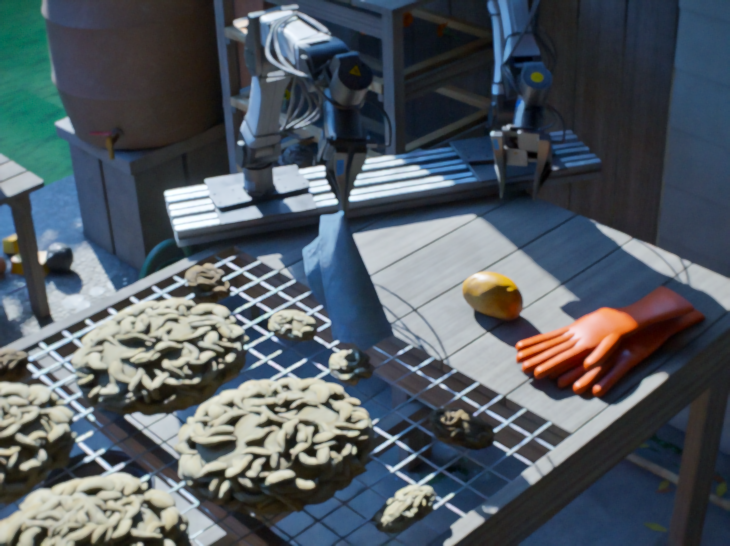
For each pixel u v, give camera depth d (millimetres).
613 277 2218
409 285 2217
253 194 2406
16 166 3584
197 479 1682
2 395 1849
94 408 1938
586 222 2393
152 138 3649
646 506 2904
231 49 3134
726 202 2733
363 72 1826
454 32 3051
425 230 2385
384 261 2291
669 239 2908
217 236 2373
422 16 3143
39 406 1815
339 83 1815
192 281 2190
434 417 1843
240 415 1765
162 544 1566
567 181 2533
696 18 2589
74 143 3841
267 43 1984
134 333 1940
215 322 1980
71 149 3931
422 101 3172
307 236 2380
